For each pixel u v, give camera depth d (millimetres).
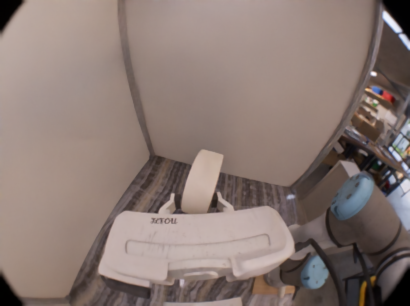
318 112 272
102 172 372
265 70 265
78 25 108
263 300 198
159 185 555
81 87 218
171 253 85
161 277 62
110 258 65
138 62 340
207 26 223
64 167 217
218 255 84
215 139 490
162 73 356
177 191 537
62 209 202
